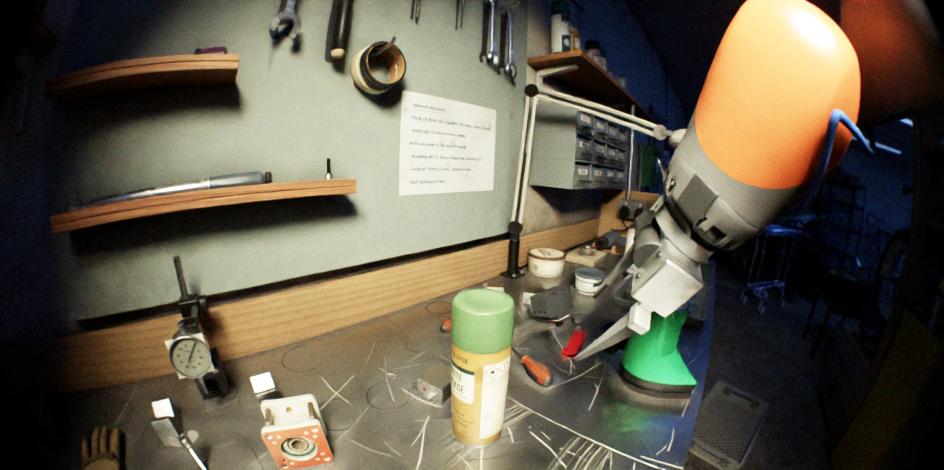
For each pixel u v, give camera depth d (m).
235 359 0.400
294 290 0.496
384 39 0.514
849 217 2.775
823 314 1.967
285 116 0.418
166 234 0.298
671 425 0.320
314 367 0.434
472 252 0.826
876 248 2.253
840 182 2.611
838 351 0.895
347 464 0.265
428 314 0.664
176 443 0.157
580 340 0.548
